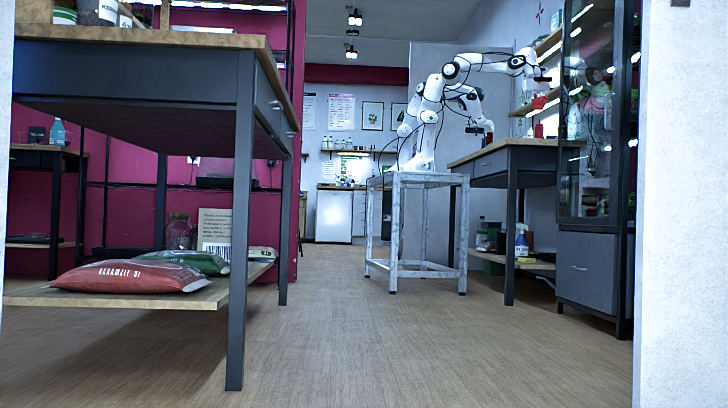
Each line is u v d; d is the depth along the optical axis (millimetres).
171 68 1625
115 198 4163
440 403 1565
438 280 4688
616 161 2552
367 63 10070
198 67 1628
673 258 1390
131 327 2428
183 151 2868
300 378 1755
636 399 1402
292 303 3216
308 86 10516
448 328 2640
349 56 9212
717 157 1395
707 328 1388
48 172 4147
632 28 2542
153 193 4174
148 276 1692
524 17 5444
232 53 1633
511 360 2078
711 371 1386
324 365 1915
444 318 2902
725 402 1385
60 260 4140
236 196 1617
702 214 1393
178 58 1627
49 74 1612
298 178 4218
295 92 4227
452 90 3973
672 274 1390
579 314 3194
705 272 1390
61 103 1653
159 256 2222
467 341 2373
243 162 1619
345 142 10527
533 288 4366
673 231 1391
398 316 2912
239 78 1623
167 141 2472
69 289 1696
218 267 2200
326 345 2209
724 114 1397
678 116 1396
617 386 1799
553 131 4605
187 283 1738
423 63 5671
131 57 1621
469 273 5403
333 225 9910
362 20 7879
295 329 2495
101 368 1798
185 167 4186
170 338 2243
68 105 1681
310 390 1639
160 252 2273
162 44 1606
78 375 1717
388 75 10226
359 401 1557
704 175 1394
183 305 1616
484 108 5708
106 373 1746
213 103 1735
